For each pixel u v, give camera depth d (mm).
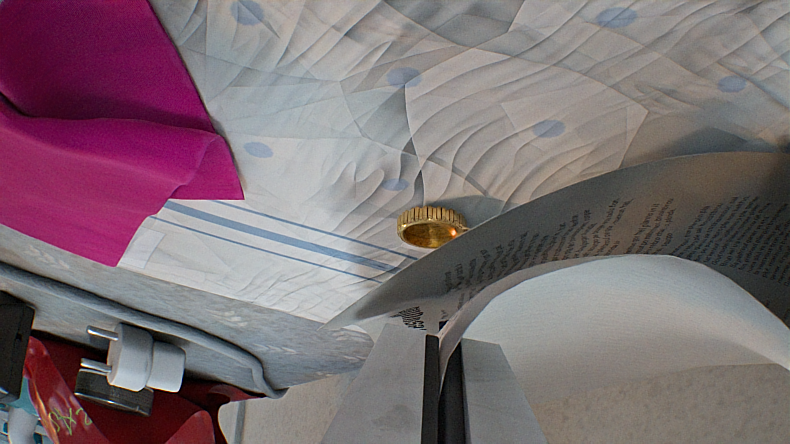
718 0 76
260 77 103
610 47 90
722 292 65
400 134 116
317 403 643
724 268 157
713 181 119
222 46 96
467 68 99
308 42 95
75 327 318
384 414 52
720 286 63
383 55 97
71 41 92
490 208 142
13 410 466
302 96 106
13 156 121
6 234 190
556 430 350
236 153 123
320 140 116
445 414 58
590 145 116
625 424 306
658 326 126
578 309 125
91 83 103
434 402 59
